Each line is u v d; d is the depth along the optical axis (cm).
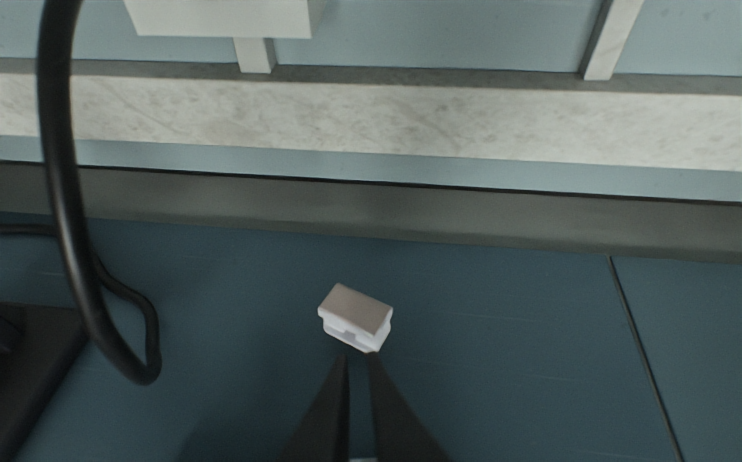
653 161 20.0
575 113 18.7
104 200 29.1
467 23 18.3
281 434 17.8
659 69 18.7
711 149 19.2
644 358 19.9
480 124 19.7
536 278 22.9
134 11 16.2
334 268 23.8
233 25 16.1
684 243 24.6
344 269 23.8
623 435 17.3
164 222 27.3
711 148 19.1
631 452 16.8
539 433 17.4
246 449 17.4
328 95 19.6
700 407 17.9
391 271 23.6
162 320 21.9
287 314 21.8
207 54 20.9
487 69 19.7
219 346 20.7
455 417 18.0
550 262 23.6
